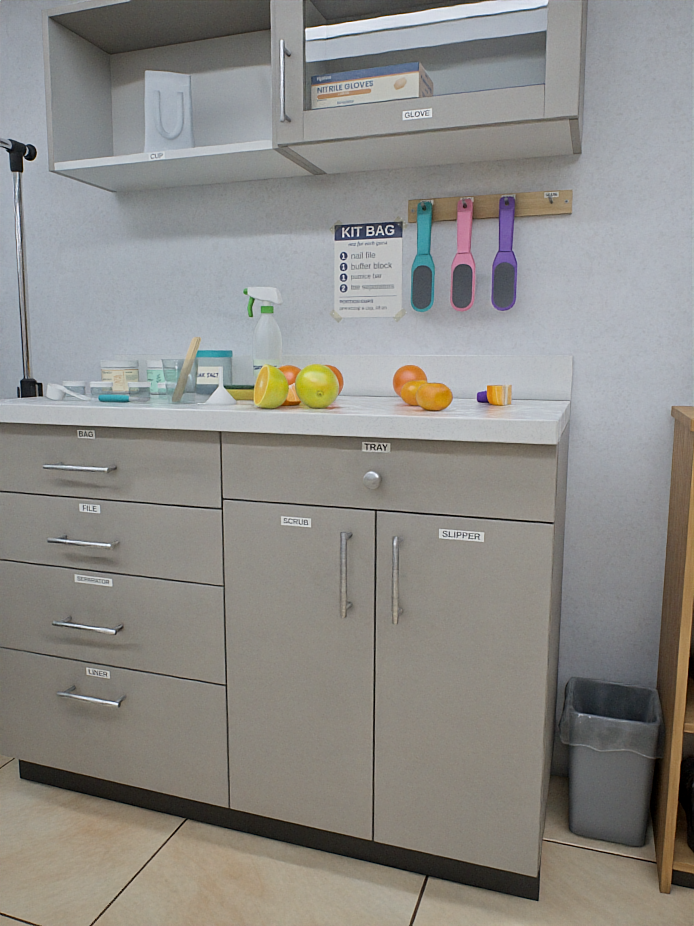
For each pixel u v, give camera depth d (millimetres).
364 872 1405
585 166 1549
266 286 1824
